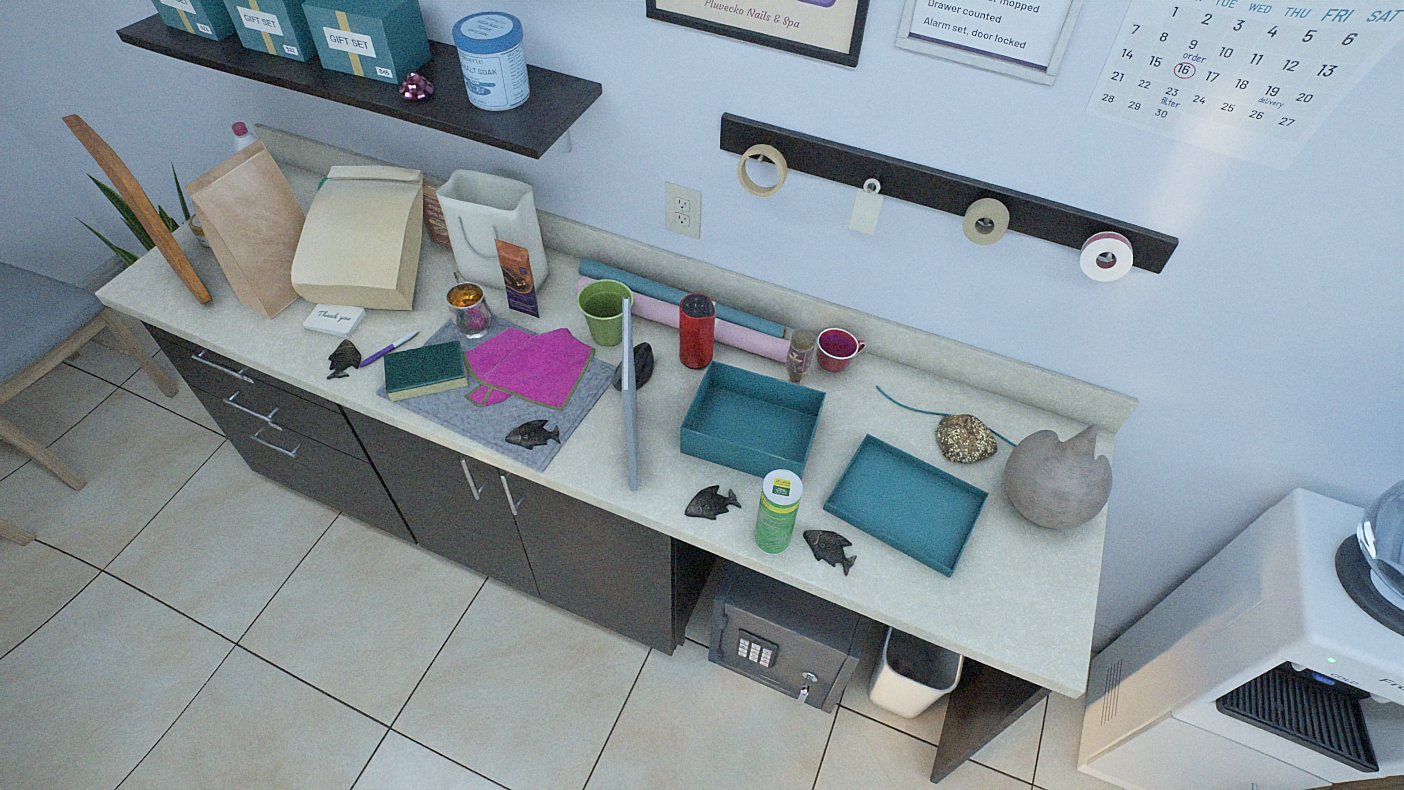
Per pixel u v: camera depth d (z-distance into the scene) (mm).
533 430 1486
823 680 1908
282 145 1956
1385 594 1281
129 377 2679
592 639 2164
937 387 1613
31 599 2167
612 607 1943
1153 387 1454
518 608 2212
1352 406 1304
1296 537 1356
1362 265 1128
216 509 2368
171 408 2600
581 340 1658
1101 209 1240
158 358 2736
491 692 2065
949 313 1522
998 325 1496
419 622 2176
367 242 1601
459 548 2080
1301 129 1027
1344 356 1243
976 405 1587
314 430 1861
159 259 1771
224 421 2105
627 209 1664
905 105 1246
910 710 1994
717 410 1548
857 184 1368
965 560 1367
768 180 1460
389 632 2155
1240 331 1291
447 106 1382
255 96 1881
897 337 1599
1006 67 1121
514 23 1320
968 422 1506
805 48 1225
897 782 1961
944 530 1399
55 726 1966
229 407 2000
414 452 1710
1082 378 1509
